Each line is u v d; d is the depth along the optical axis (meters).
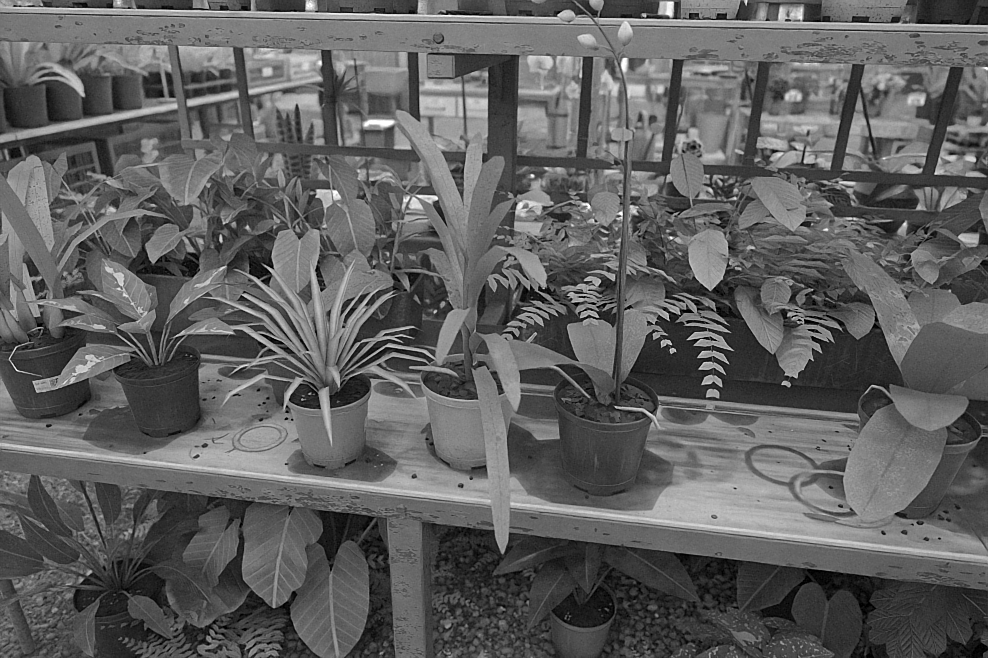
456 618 1.494
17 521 1.750
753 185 1.097
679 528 0.883
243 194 1.267
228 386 1.180
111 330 1.020
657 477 0.966
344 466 0.971
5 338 1.035
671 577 1.226
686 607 1.529
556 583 1.247
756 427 1.091
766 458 1.013
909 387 0.879
